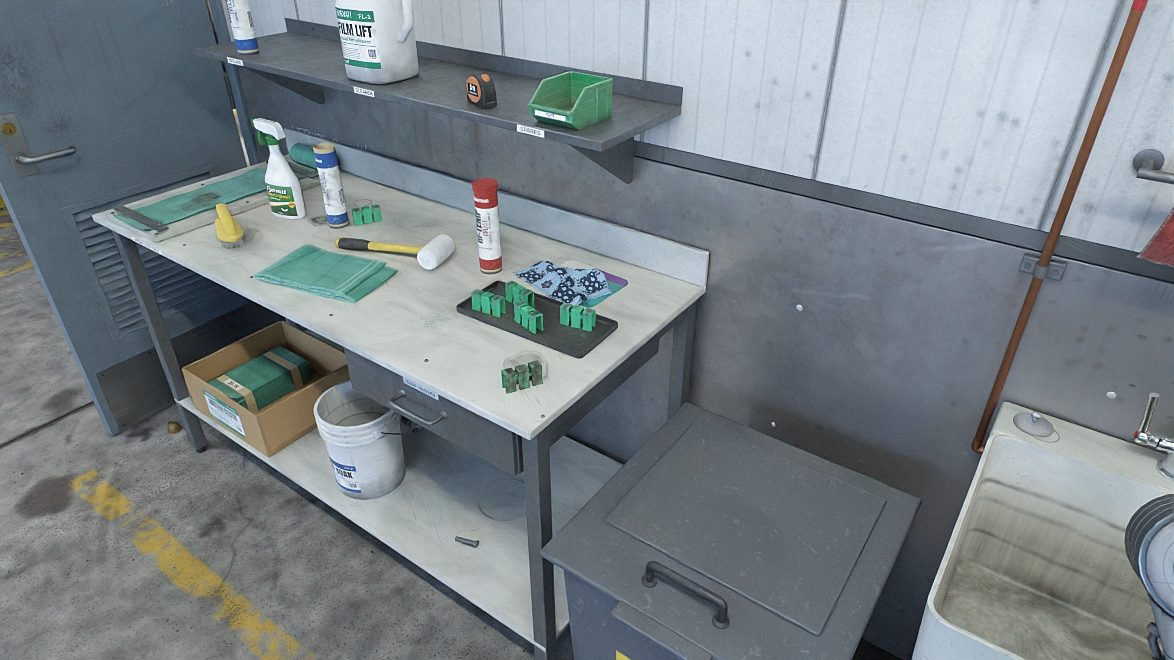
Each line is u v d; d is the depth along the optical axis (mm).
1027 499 1370
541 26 1709
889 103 1335
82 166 2271
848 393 1650
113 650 1915
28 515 2310
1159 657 599
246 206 2102
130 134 2357
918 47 1268
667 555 1340
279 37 2183
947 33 1234
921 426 1578
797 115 1444
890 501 1459
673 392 1880
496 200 1705
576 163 1824
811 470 1522
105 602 2039
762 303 1681
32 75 2095
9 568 2136
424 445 2248
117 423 2609
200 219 2013
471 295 1623
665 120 1541
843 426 1696
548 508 1460
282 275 1749
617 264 1836
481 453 1444
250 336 2474
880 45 1302
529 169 1925
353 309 1644
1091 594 1368
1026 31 1168
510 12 1743
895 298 1488
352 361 1590
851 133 1398
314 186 2268
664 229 1753
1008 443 1351
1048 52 1163
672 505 1436
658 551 1350
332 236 1967
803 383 1709
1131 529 613
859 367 1605
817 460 1559
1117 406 1330
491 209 1702
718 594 1270
